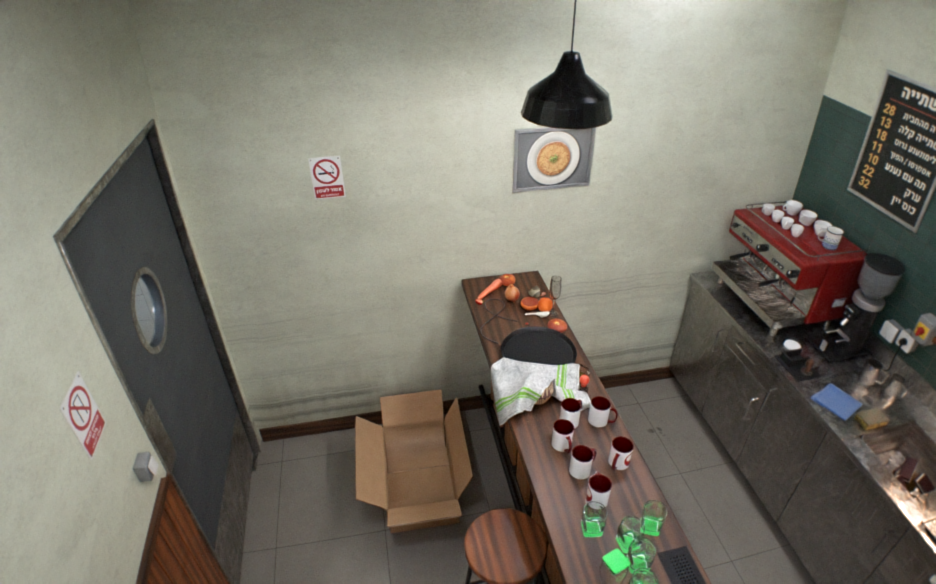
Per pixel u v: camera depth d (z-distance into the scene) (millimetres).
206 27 2182
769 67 2793
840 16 2696
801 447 2672
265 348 3154
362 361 3354
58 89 1504
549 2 2411
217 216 2655
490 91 2589
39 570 1162
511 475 3336
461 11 2362
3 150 1223
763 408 2892
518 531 2204
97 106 1759
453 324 3336
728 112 2900
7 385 1163
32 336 1288
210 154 2482
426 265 3060
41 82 1410
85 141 1661
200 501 2401
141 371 1986
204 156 2481
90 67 1718
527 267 3209
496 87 2583
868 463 2257
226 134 2448
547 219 3052
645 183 3049
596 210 3084
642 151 2932
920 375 2551
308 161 2596
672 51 2649
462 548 2953
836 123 2888
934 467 2337
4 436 1125
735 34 2656
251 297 2948
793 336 2965
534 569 2073
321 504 3173
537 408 2337
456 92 2559
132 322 1960
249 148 2506
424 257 3028
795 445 2716
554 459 2122
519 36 2471
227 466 2872
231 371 3076
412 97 2531
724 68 2751
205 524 2416
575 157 2868
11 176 1253
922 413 2477
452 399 3698
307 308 3060
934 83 2264
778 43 2724
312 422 3538
